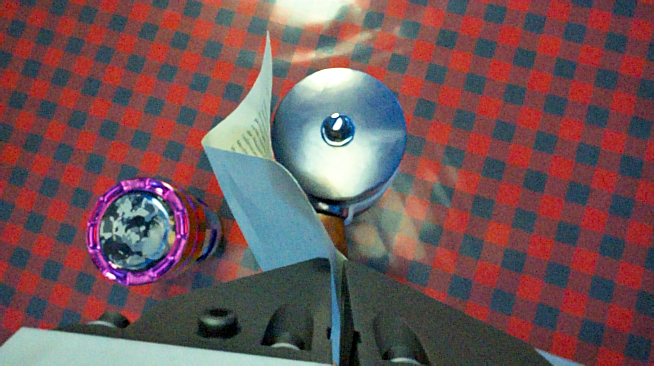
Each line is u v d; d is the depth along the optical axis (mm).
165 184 219
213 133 209
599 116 283
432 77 299
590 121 283
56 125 324
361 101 154
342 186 150
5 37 341
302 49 313
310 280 90
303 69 310
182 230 214
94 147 317
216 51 320
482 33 301
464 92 295
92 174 314
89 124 321
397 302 81
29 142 324
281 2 321
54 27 338
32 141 323
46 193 315
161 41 326
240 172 152
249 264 291
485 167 285
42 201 314
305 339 65
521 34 298
